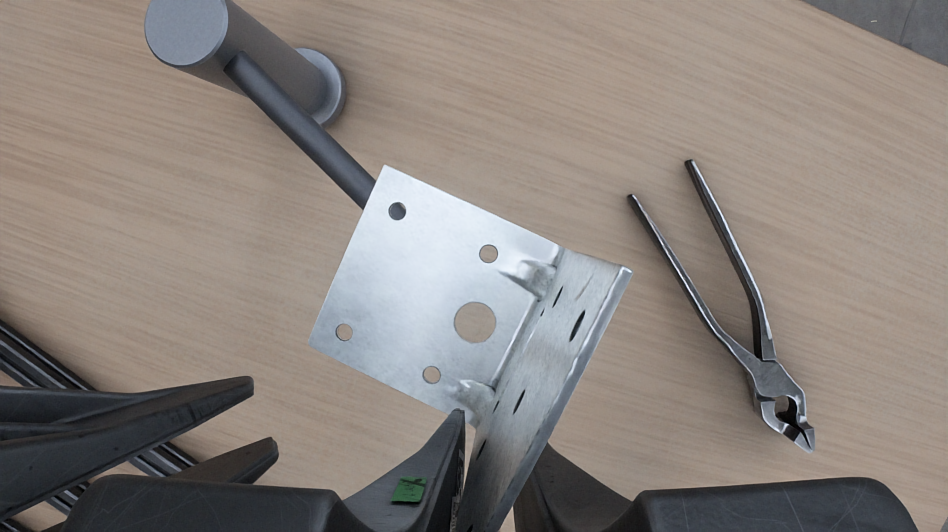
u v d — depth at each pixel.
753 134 0.323
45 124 0.323
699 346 0.346
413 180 0.162
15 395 0.108
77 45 0.314
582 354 0.074
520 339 0.161
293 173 0.329
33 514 0.371
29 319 0.345
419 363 0.167
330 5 0.312
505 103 0.321
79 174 0.328
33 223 0.334
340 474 0.361
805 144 0.324
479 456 0.125
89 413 0.114
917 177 0.326
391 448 0.358
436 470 0.096
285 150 0.326
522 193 0.330
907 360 0.347
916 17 1.092
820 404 0.353
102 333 0.346
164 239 0.335
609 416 0.354
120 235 0.335
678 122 0.322
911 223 0.331
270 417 0.355
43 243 0.336
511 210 0.332
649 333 0.344
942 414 0.354
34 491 0.076
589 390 0.351
